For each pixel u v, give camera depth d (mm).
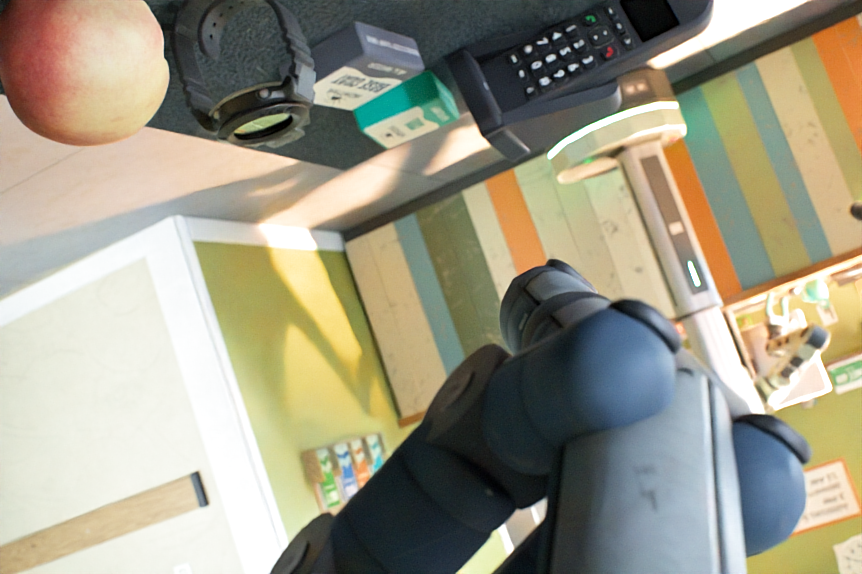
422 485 141
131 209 3585
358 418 4508
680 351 138
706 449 123
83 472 3973
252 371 3921
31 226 3398
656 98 3928
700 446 123
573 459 124
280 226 4490
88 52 470
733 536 115
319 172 3927
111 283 3931
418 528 141
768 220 4249
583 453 124
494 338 4676
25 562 4047
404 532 141
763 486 127
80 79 472
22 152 2806
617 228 4478
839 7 4160
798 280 4178
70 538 3967
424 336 4797
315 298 4561
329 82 694
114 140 500
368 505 145
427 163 4325
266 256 4322
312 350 4374
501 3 731
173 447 3823
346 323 4732
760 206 4261
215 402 3744
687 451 121
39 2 473
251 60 680
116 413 3918
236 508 3709
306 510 3898
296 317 4357
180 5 566
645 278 4432
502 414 134
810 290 4531
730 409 137
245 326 3991
